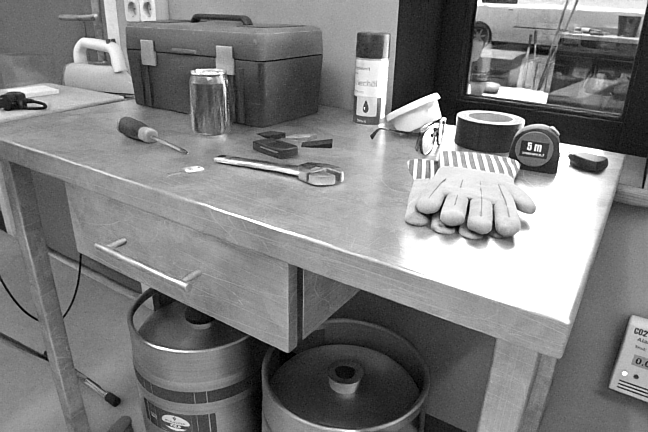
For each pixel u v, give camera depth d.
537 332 0.408
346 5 1.055
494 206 0.558
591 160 0.743
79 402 1.201
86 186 0.735
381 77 0.941
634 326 0.898
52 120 0.981
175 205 0.626
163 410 1.162
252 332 0.641
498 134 0.818
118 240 0.732
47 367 1.587
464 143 0.853
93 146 0.814
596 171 0.753
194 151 0.798
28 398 1.458
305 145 0.839
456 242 0.517
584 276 0.457
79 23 1.644
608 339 0.968
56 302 1.087
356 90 0.964
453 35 1.176
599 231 0.551
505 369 0.471
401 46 1.045
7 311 1.862
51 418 1.392
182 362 1.092
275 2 1.151
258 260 0.590
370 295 1.274
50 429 1.355
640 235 0.877
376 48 0.916
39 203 2.237
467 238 0.526
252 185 0.659
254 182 0.670
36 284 1.040
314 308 0.638
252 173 0.704
